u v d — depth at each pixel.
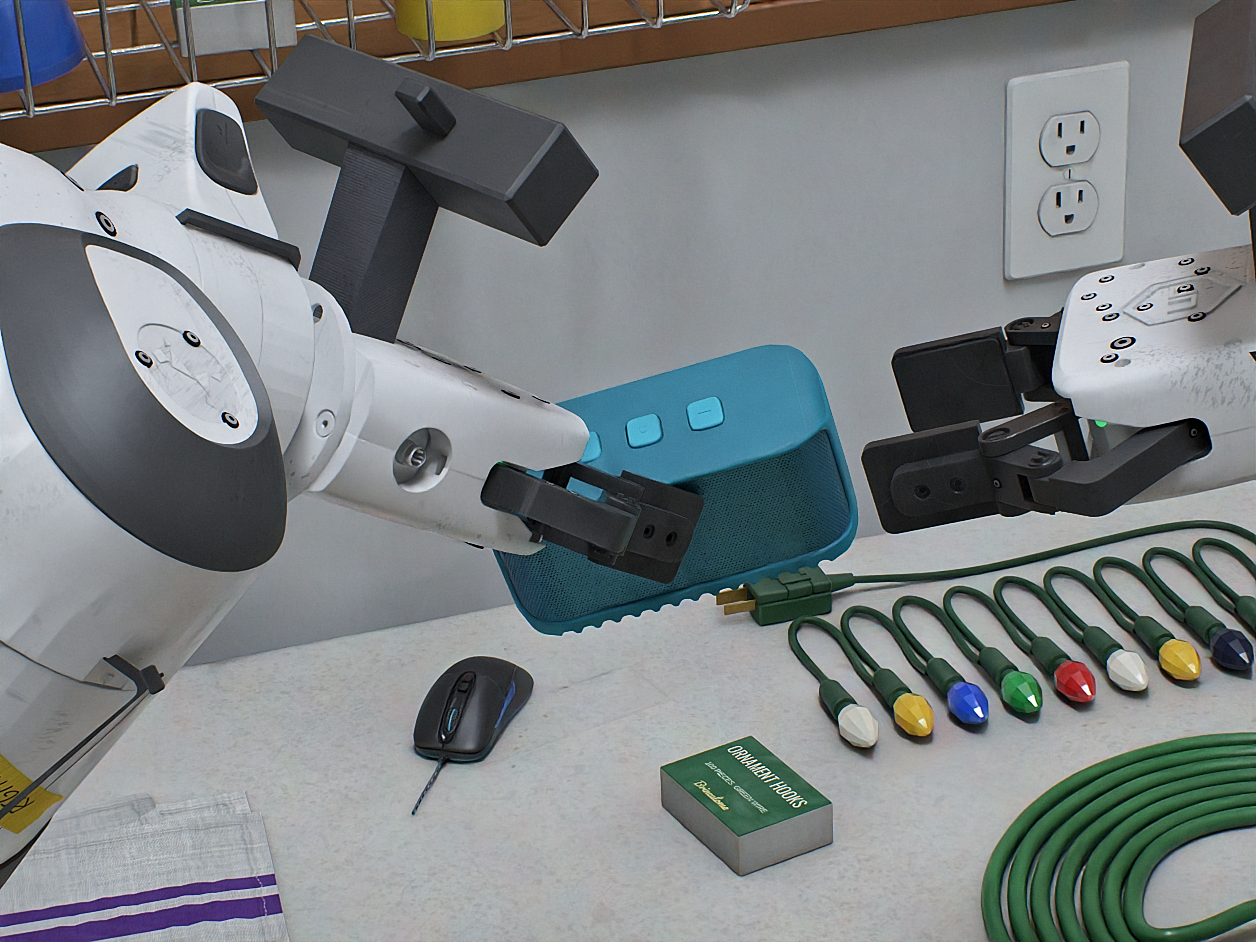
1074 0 1.557
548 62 1.484
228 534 0.766
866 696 1.497
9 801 0.793
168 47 1.322
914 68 1.570
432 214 0.945
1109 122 1.612
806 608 1.566
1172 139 1.634
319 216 1.506
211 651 1.590
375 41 1.456
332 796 1.438
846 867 1.366
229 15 1.304
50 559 0.751
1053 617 1.558
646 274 1.574
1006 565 1.605
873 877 1.358
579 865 1.377
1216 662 1.511
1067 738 1.454
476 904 1.353
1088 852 1.360
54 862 1.390
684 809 1.395
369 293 0.939
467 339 1.558
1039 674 1.508
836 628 1.547
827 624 1.550
